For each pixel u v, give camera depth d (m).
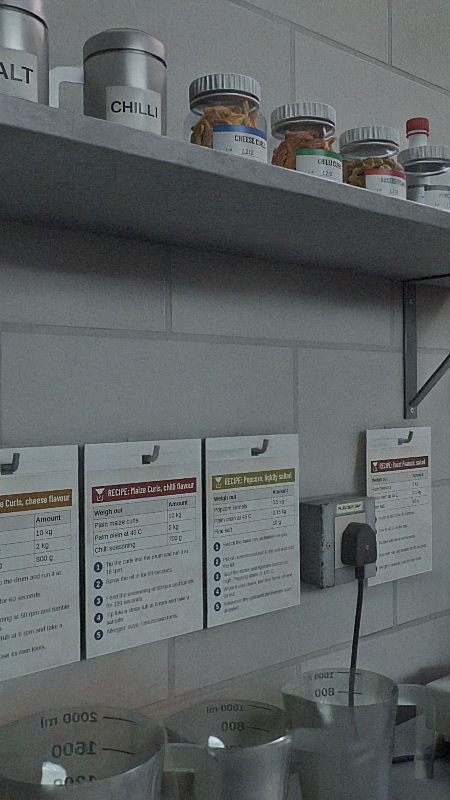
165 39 0.869
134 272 0.840
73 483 0.768
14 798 0.575
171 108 0.874
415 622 1.167
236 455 0.908
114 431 0.823
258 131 0.740
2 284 0.742
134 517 0.814
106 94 0.655
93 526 0.782
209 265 0.909
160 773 0.623
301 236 0.830
